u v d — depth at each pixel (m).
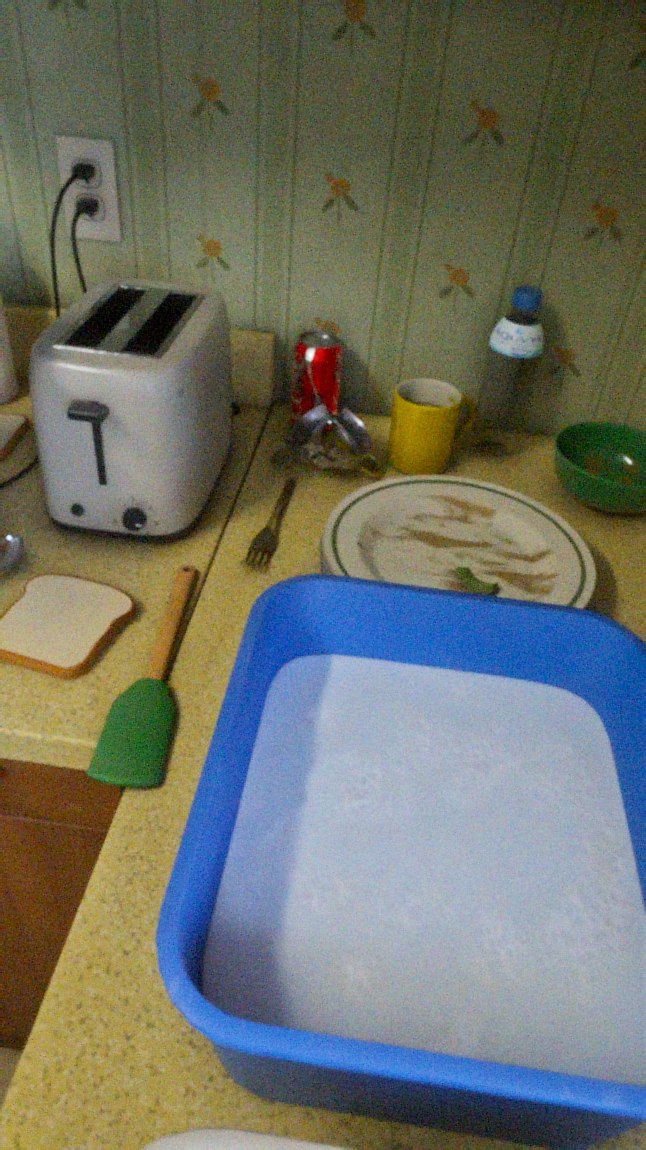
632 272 0.938
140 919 0.513
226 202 0.946
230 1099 0.437
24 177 0.957
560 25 0.801
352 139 0.888
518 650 0.606
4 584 0.759
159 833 0.562
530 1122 0.395
